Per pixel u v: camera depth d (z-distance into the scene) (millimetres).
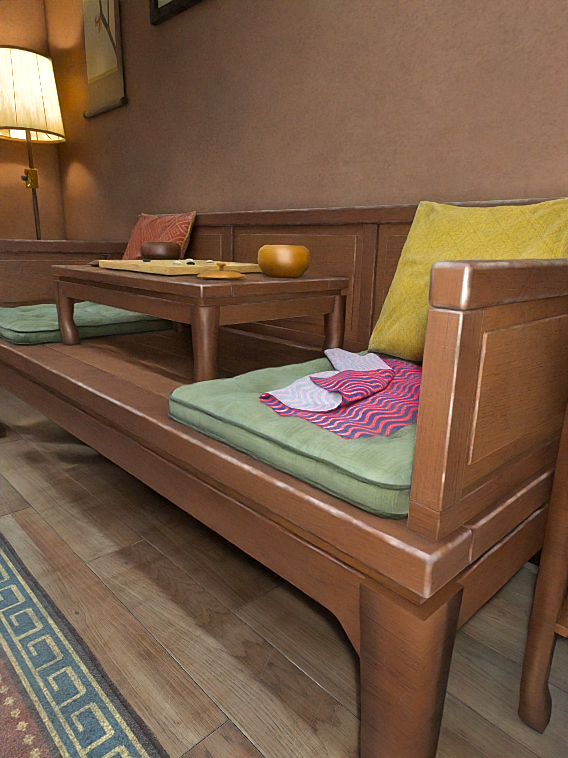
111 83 2269
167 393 1055
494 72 1129
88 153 2563
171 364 1301
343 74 1409
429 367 514
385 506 587
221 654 946
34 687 864
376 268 1367
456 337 488
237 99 1727
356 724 816
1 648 944
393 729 597
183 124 1965
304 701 854
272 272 1170
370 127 1375
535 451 702
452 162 1228
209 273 1059
